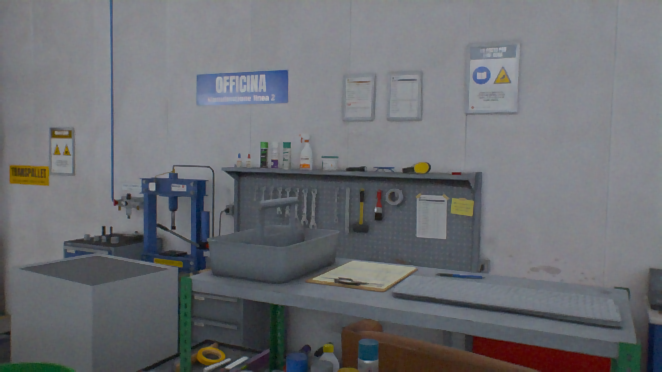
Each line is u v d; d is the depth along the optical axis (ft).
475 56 12.224
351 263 5.768
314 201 13.904
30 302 12.092
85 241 15.570
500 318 3.976
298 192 14.209
